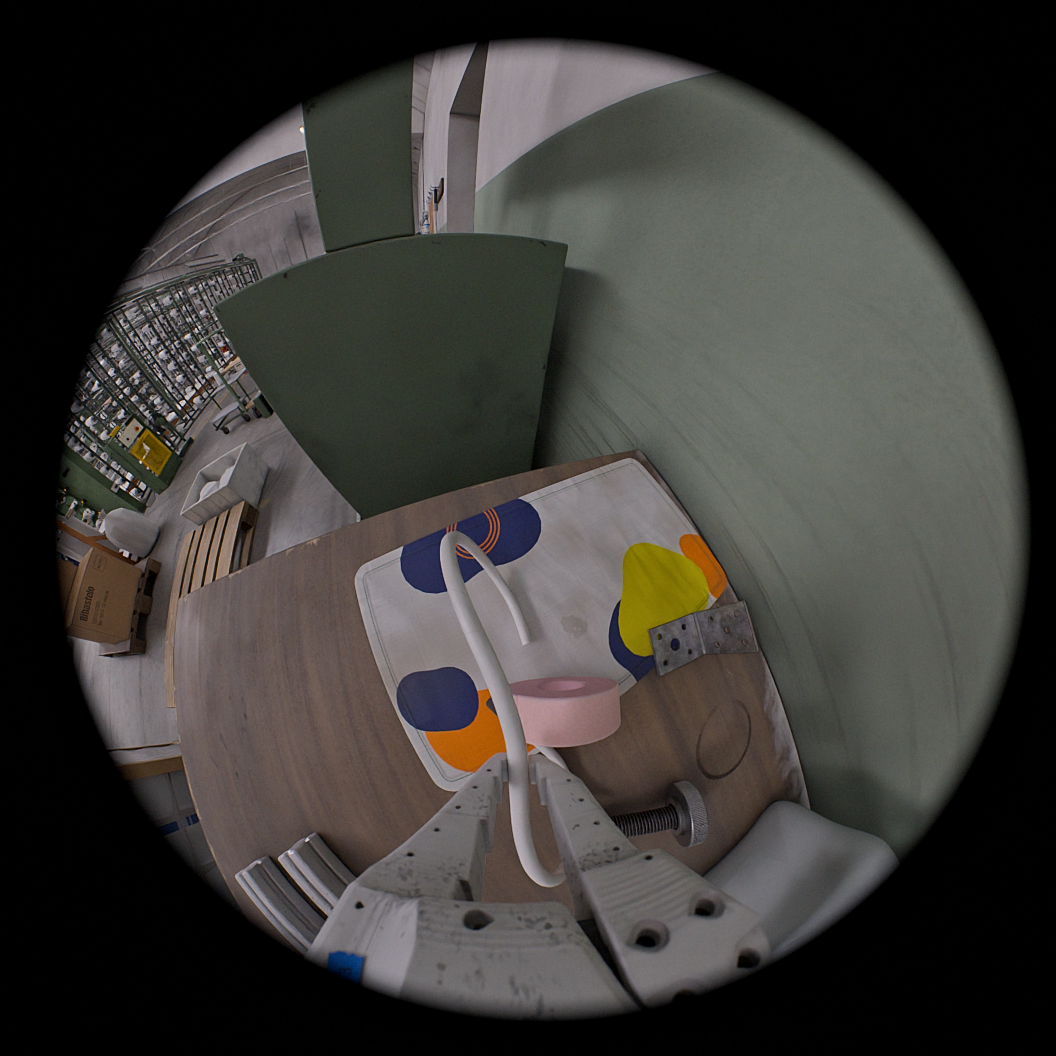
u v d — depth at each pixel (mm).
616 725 92
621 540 215
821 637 119
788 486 138
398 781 95
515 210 267
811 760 99
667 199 87
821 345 72
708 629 167
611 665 160
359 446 308
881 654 62
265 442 1186
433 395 304
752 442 158
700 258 110
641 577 199
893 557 60
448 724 124
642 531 224
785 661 156
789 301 74
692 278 129
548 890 59
